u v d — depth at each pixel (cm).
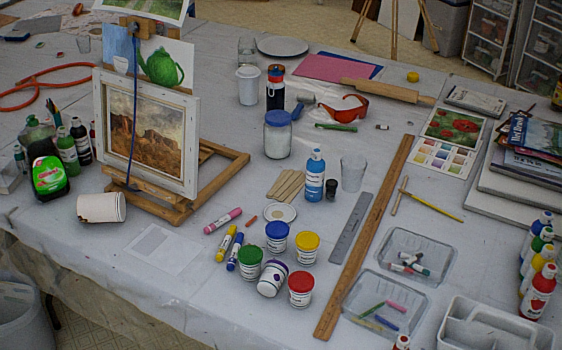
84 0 299.8
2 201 156.3
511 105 203.9
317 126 189.1
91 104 202.5
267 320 123.2
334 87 213.2
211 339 128.2
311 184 152.9
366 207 154.5
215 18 470.9
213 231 147.0
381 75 222.2
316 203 156.5
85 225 148.4
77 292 222.5
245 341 122.6
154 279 132.9
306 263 135.6
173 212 149.3
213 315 124.9
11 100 206.0
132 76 139.5
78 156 168.2
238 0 509.2
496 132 181.9
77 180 164.8
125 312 214.7
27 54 241.1
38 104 203.1
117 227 147.9
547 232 122.2
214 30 260.0
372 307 123.5
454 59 407.8
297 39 247.0
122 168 152.8
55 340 202.6
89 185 162.9
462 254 139.8
